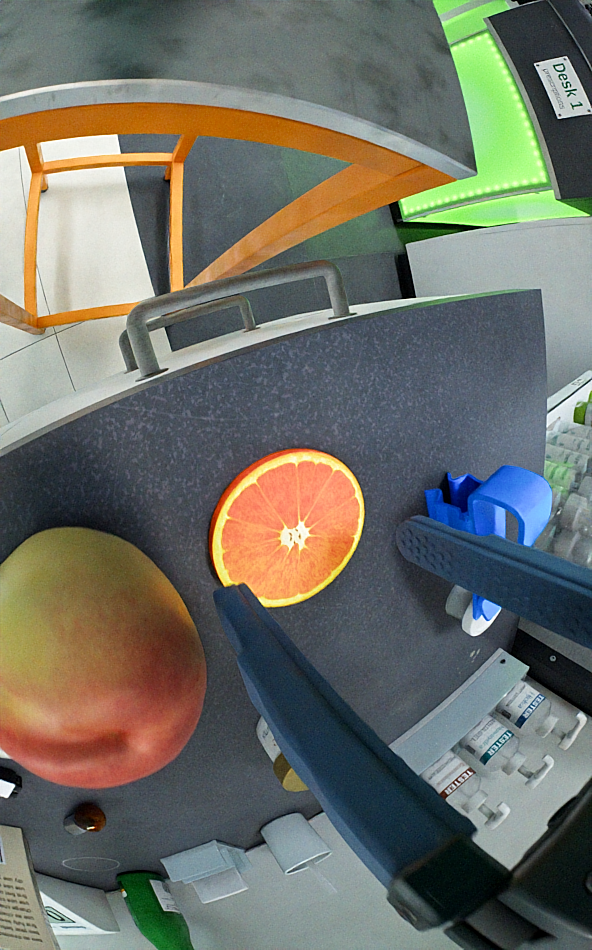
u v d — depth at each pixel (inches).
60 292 28.47
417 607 9.54
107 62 2.11
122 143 25.07
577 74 12.00
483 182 30.47
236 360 5.12
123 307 28.36
